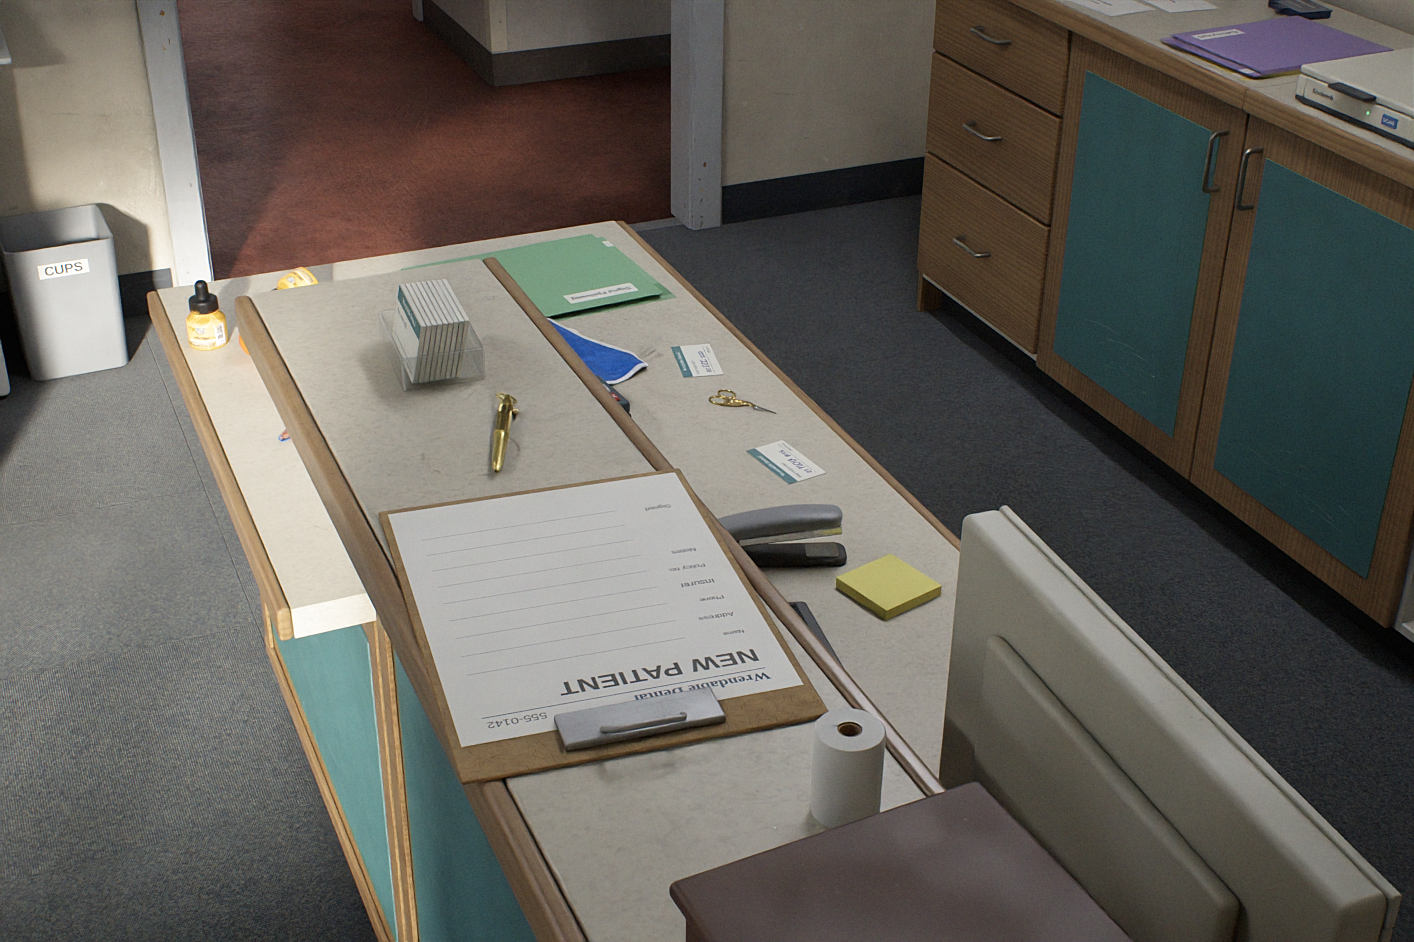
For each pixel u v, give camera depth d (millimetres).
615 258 2556
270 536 1917
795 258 4474
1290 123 2875
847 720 1008
